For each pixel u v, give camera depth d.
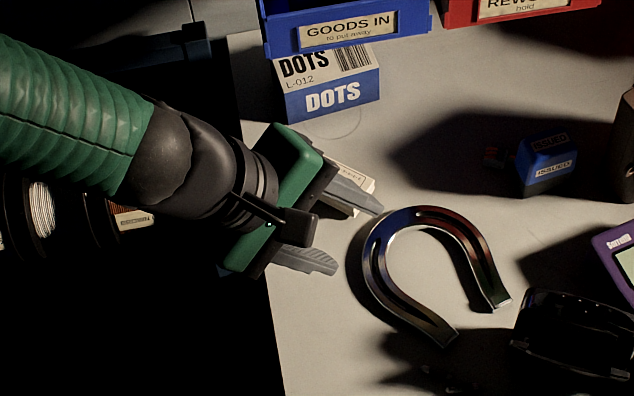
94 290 1.302
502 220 1.038
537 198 1.049
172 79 1.287
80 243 1.579
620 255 0.955
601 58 1.139
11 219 1.116
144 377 1.576
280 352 0.978
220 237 0.772
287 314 0.998
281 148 0.759
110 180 0.612
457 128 1.100
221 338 1.647
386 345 0.975
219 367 1.534
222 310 1.858
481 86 1.128
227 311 1.864
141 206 0.686
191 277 1.290
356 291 1.007
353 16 0.866
